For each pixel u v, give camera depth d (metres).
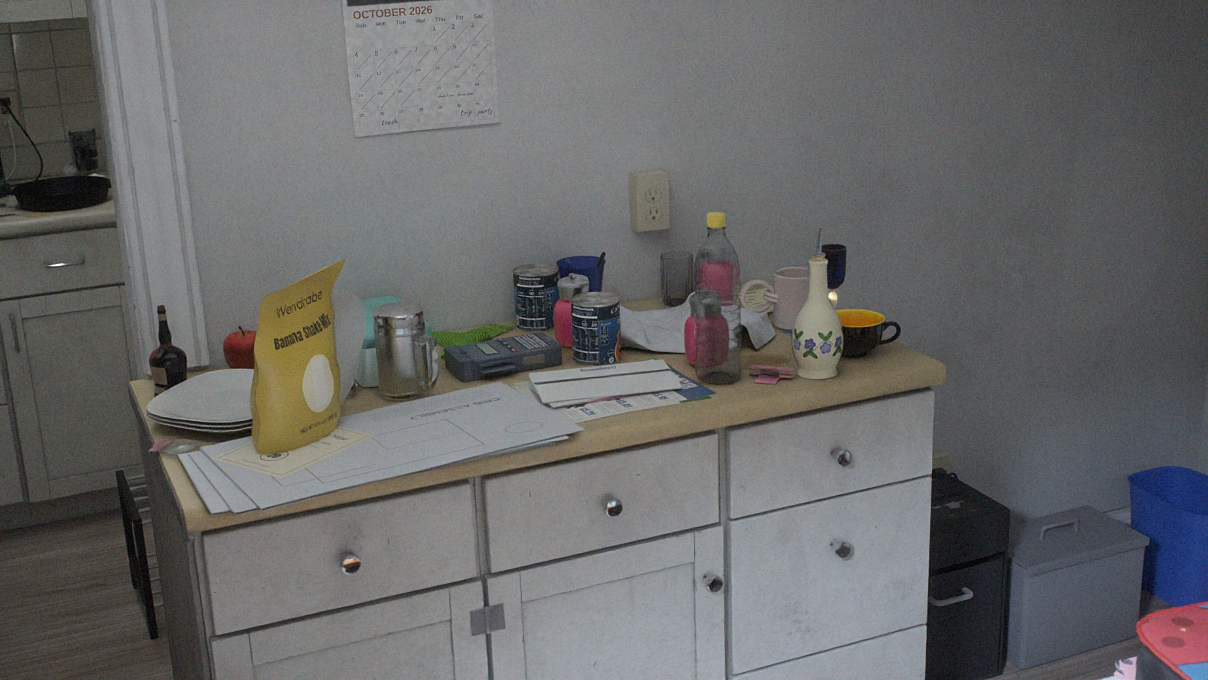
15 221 3.974
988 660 3.297
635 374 2.535
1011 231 3.376
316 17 2.623
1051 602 3.327
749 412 2.443
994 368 3.464
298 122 2.659
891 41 3.113
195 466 2.232
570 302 2.714
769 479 2.513
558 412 2.422
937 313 3.353
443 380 2.597
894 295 3.292
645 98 2.921
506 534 2.336
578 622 2.441
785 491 2.533
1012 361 3.480
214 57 2.571
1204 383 3.754
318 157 2.691
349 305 2.415
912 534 2.674
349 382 2.475
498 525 2.326
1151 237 3.551
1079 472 3.662
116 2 2.466
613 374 2.524
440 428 2.331
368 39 2.667
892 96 3.151
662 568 2.474
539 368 2.635
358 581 2.254
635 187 2.930
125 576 3.966
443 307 2.867
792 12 3.001
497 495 2.311
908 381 2.558
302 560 2.208
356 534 2.232
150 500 2.685
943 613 3.206
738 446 2.470
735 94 2.999
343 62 2.663
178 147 2.566
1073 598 3.352
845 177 3.157
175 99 2.543
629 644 2.494
